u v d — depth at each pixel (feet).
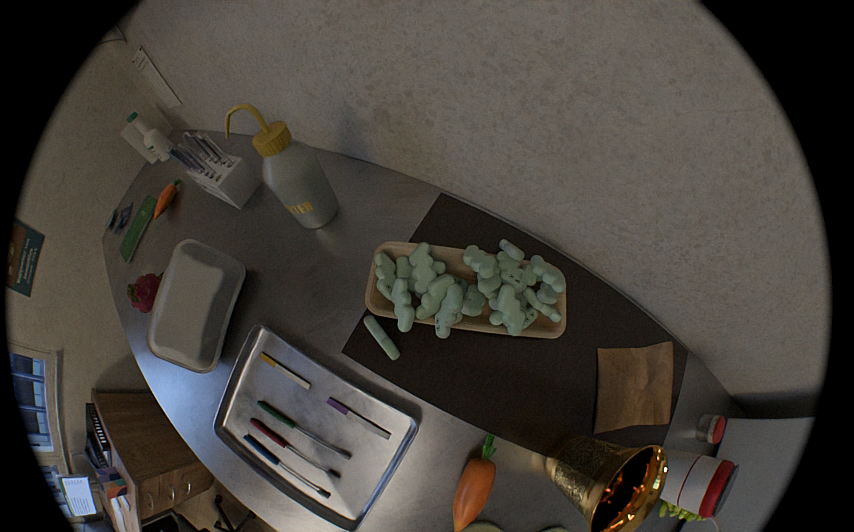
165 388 0.889
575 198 0.747
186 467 2.277
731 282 0.411
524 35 0.317
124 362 2.232
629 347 0.910
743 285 0.356
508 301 0.812
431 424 0.875
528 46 0.344
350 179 1.165
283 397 0.893
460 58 0.470
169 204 1.205
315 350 0.952
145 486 1.262
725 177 0.227
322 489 0.791
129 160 1.301
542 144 0.630
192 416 0.859
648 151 0.395
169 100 0.990
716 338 0.650
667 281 0.721
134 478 1.106
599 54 0.255
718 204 0.304
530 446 0.827
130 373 2.396
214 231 1.127
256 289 1.024
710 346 0.725
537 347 0.929
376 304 0.933
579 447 0.676
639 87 0.260
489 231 1.060
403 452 0.787
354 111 0.863
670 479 0.526
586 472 0.535
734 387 0.679
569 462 0.650
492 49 0.401
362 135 1.009
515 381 0.898
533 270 0.870
